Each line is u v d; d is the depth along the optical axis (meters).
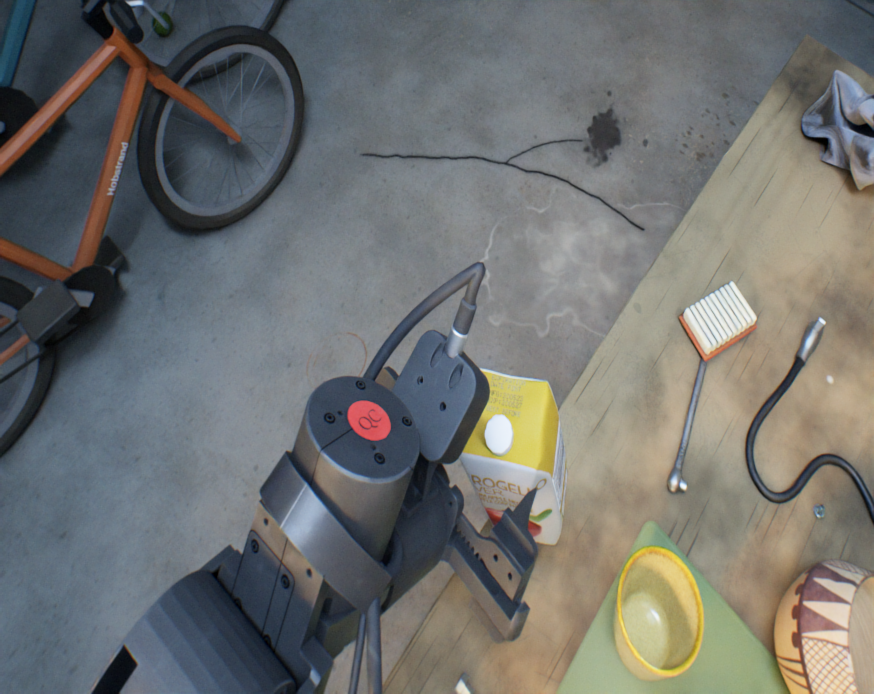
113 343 1.839
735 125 2.234
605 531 0.771
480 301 1.904
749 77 2.341
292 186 2.093
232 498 1.647
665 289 0.922
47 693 1.485
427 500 0.414
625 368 0.865
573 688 0.696
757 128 1.064
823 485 0.801
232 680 0.289
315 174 2.116
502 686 0.700
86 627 1.530
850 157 0.961
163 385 1.783
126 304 1.895
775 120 1.072
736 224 0.975
